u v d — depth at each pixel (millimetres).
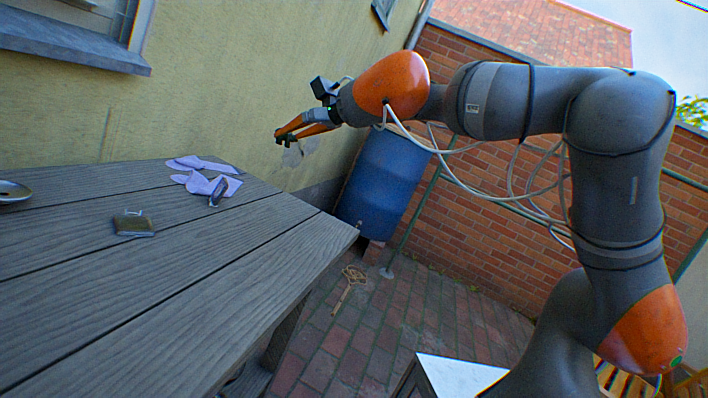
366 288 2572
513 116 565
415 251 3526
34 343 368
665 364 600
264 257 733
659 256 573
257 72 1293
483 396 827
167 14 836
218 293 569
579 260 648
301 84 1670
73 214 597
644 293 582
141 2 769
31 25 601
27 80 629
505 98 560
